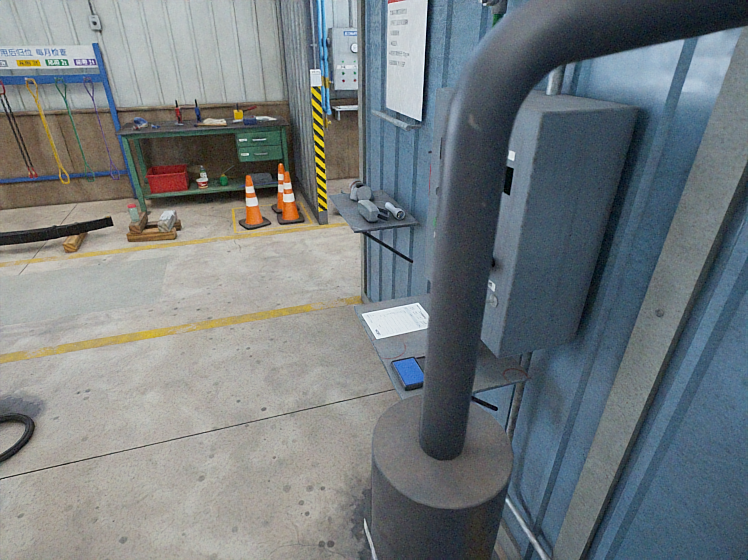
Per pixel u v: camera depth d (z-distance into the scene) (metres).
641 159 0.830
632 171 0.870
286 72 5.030
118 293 3.245
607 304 0.973
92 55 4.429
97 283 3.378
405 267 2.222
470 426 0.708
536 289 0.952
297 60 4.317
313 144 4.061
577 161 0.824
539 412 1.296
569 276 0.964
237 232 4.255
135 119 4.627
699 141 0.737
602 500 1.065
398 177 2.125
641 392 0.905
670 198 0.801
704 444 0.810
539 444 1.321
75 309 3.055
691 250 0.758
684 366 0.809
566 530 1.223
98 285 3.351
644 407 0.908
